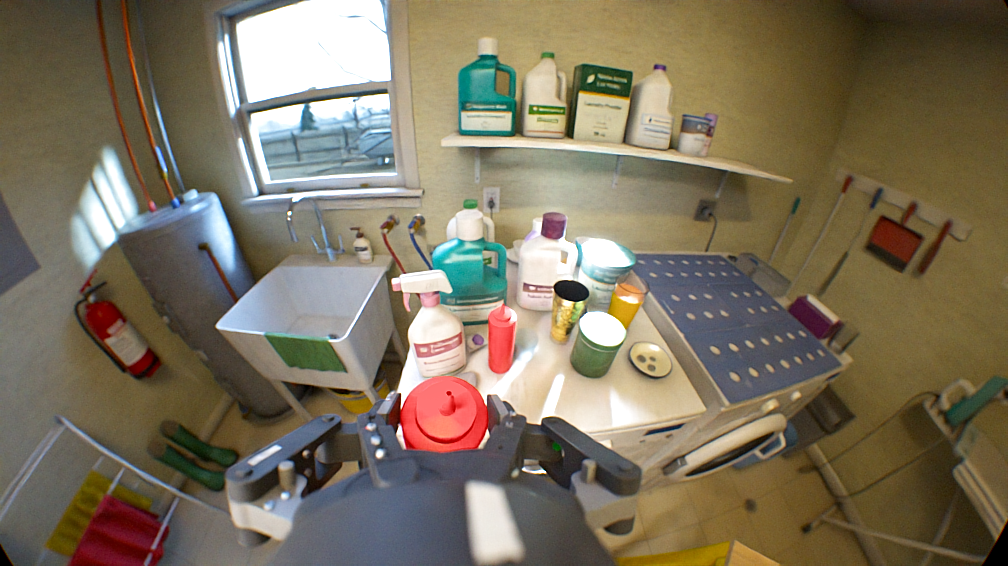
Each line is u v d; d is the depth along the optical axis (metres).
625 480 0.067
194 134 0.812
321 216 1.019
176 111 0.736
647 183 1.062
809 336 0.594
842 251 0.925
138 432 0.596
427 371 0.506
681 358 0.637
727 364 0.546
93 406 0.424
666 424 0.464
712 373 0.528
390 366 1.627
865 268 0.788
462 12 0.708
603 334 0.505
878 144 0.649
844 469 0.683
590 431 0.443
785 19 0.614
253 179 0.986
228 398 1.195
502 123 0.756
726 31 0.694
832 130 0.853
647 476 0.784
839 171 0.893
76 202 0.417
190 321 0.766
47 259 0.312
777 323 0.659
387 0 0.711
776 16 0.617
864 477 0.557
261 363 0.834
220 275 0.820
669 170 1.028
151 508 0.512
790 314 0.692
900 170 0.559
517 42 0.770
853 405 0.751
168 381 0.826
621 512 0.065
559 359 0.589
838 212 0.938
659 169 1.027
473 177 1.036
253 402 1.091
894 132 0.550
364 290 1.155
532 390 0.519
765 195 1.084
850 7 0.482
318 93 0.846
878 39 0.470
